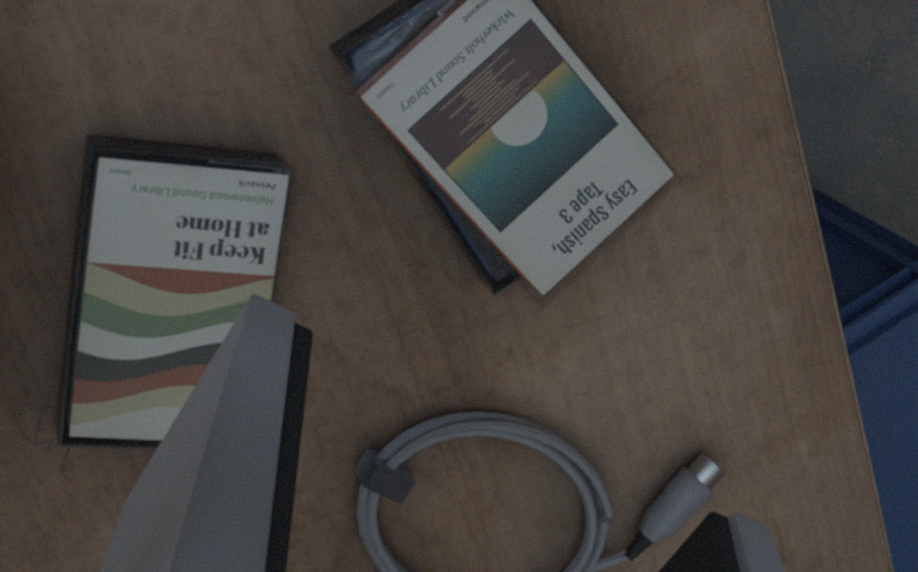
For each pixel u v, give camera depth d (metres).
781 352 0.650
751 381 0.648
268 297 0.548
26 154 0.519
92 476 0.557
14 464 0.546
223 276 0.540
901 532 1.332
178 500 0.098
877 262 1.348
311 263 0.566
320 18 0.543
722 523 0.130
